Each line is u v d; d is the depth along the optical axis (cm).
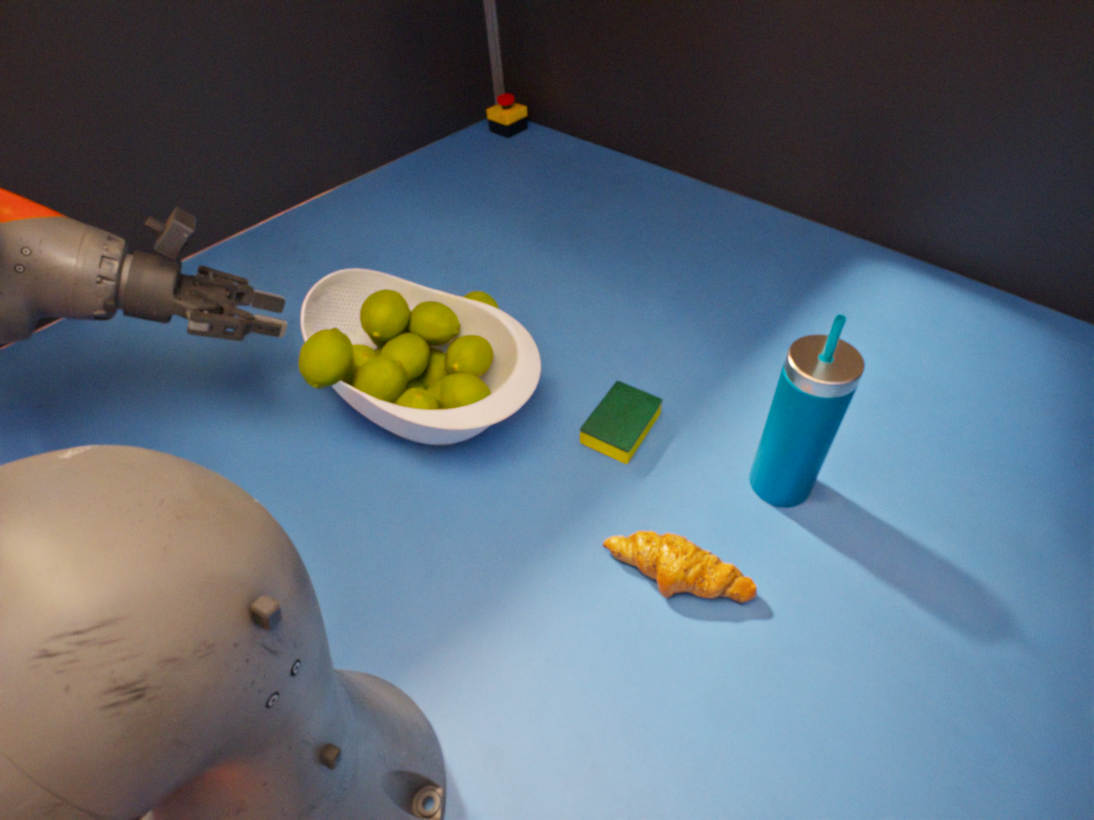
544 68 137.7
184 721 24.4
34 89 89.2
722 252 107.8
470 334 85.6
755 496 73.4
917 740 54.6
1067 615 61.2
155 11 95.2
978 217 93.1
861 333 91.6
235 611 26.2
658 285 102.4
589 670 60.8
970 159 89.4
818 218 112.1
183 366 96.0
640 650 61.8
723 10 102.5
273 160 120.6
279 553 30.2
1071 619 60.9
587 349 92.8
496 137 145.4
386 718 50.6
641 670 60.5
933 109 89.2
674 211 118.0
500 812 53.0
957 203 94.1
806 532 69.7
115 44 93.6
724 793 52.9
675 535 65.9
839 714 56.6
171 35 98.3
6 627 20.7
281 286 109.1
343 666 62.5
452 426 68.7
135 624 22.8
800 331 92.7
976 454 75.4
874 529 69.3
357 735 43.6
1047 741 53.7
